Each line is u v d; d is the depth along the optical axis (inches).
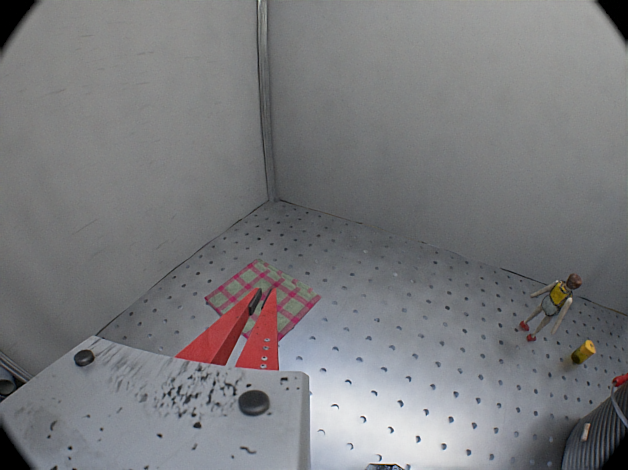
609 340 11.45
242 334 16.81
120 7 7.95
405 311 19.28
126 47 10.37
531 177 16.33
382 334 17.19
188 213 22.72
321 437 10.99
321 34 18.96
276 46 21.82
